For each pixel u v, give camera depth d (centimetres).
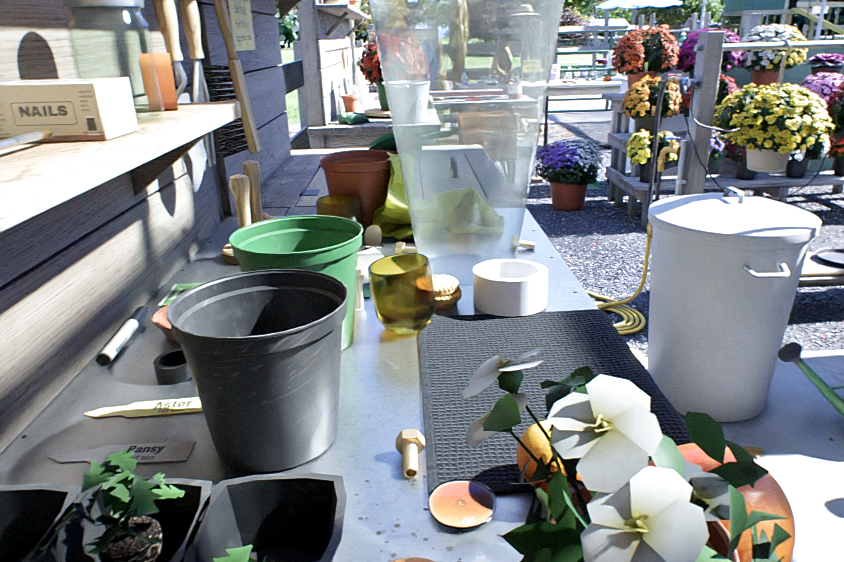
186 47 111.2
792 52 438.1
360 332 80.2
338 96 361.6
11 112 54.6
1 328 58.8
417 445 55.6
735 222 190.9
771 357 207.2
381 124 305.8
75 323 71.6
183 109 80.6
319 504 45.6
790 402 224.7
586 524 28.1
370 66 320.3
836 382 236.5
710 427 30.3
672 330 211.2
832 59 449.9
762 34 440.0
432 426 59.9
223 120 81.8
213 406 52.4
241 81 115.4
